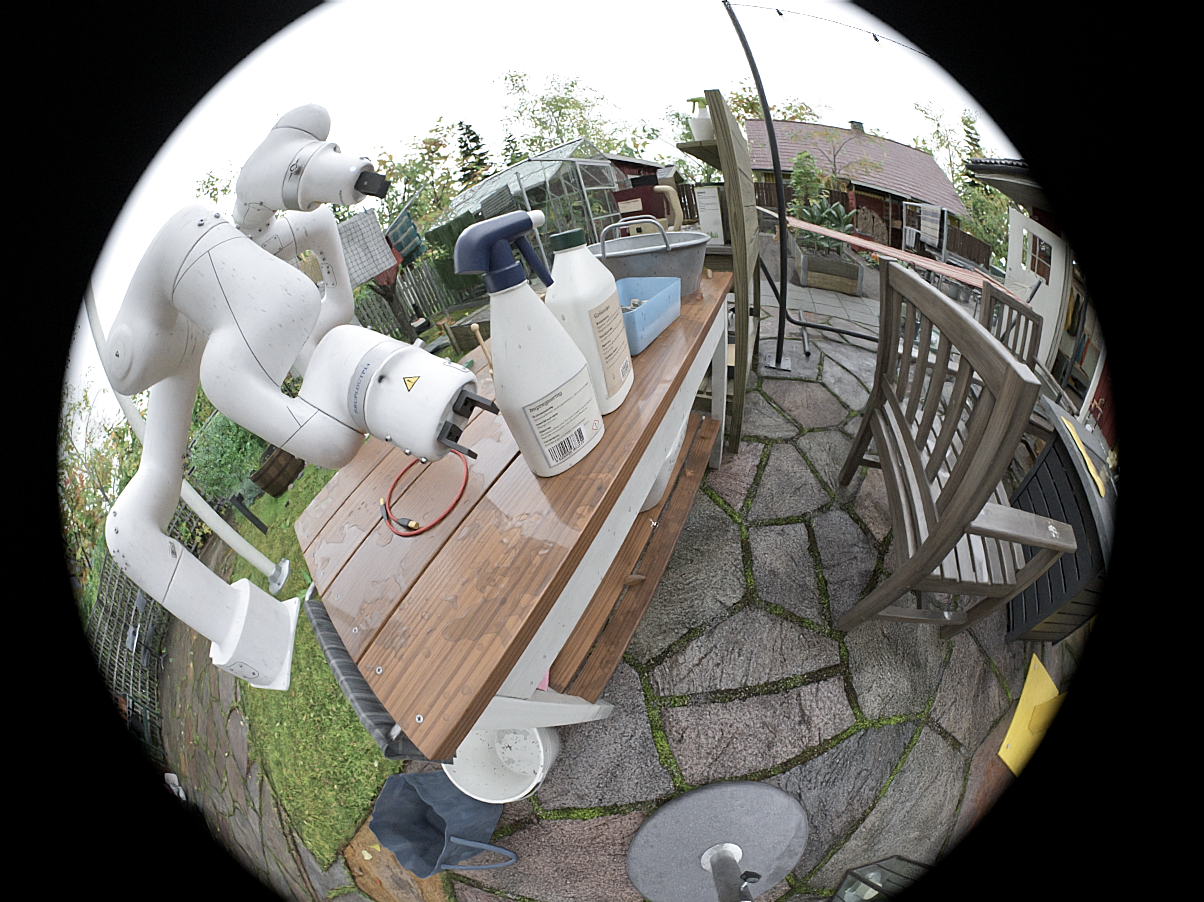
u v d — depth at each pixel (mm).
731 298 2599
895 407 557
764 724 555
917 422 613
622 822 440
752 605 821
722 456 1273
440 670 187
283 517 1898
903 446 569
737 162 506
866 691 483
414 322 4921
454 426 198
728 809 372
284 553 1558
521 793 399
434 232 3758
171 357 71
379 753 614
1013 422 111
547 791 543
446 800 404
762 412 1400
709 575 935
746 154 774
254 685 158
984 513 211
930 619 423
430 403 180
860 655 570
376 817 291
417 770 589
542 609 225
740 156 576
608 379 325
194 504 755
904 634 531
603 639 644
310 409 165
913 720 319
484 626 210
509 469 330
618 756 602
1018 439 110
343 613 237
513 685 255
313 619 299
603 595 724
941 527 294
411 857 219
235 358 102
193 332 97
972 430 220
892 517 531
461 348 3182
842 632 647
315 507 393
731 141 442
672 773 529
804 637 689
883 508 855
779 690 607
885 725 370
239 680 765
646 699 711
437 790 436
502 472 334
